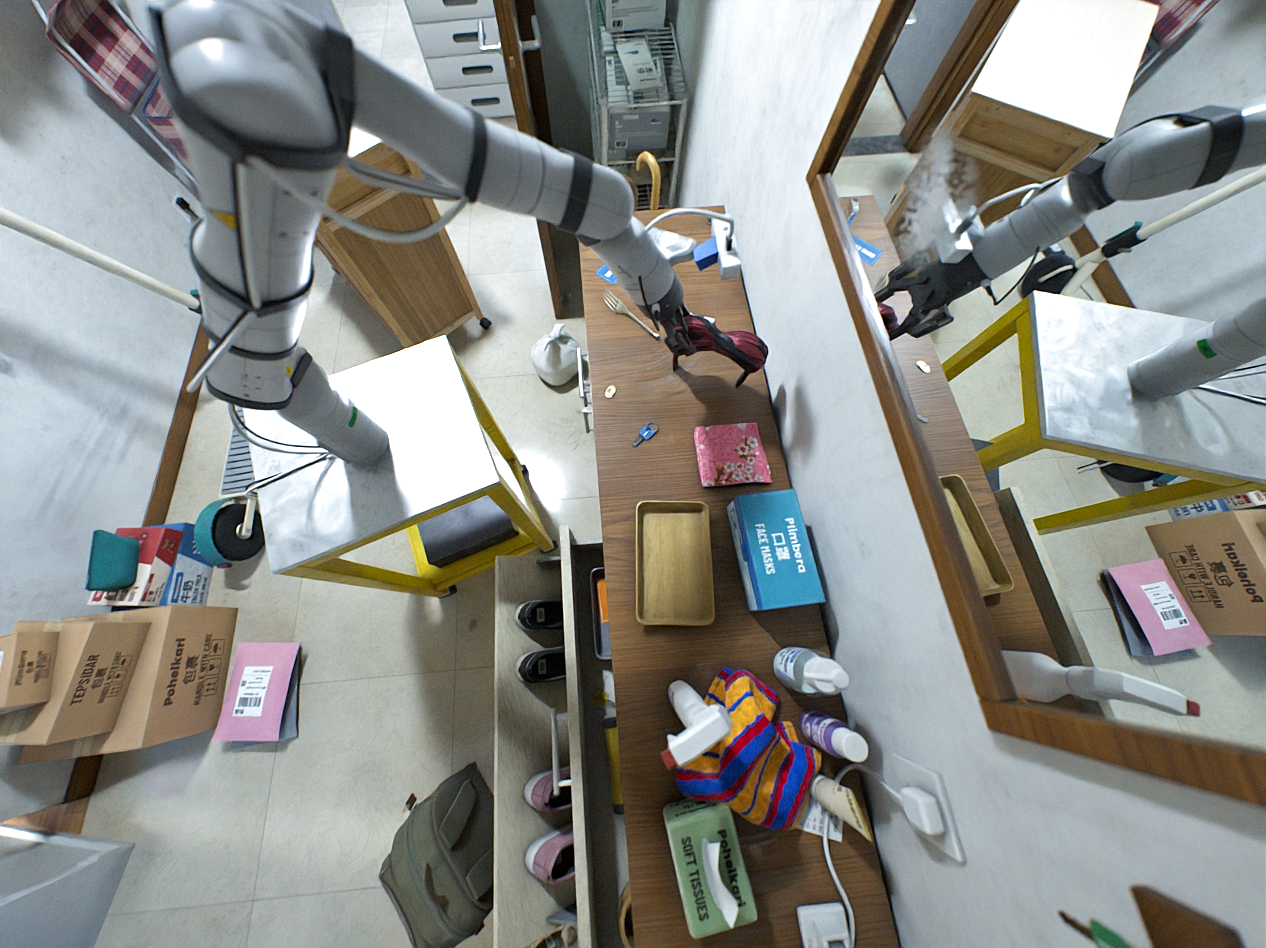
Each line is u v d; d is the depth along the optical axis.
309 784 1.430
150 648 1.332
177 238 1.891
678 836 0.573
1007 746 0.409
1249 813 0.253
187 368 1.880
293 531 0.822
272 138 0.280
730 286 0.963
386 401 0.914
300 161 0.297
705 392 0.873
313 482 0.854
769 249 0.843
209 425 1.875
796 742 0.655
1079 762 0.345
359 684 1.530
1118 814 0.321
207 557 1.498
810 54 0.644
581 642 0.843
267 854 1.368
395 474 0.859
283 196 0.321
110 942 1.298
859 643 0.644
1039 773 0.379
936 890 0.523
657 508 0.788
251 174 0.298
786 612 0.731
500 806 0.886
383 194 1.326
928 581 0.493
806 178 0.650
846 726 0.593
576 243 2.210
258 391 0.575
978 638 0.412
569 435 1.849
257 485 0.847
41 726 1.121
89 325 1.531
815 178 0.625
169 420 1.788
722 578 0.750
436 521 1.399
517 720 0.959
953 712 0.472
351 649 1.569
